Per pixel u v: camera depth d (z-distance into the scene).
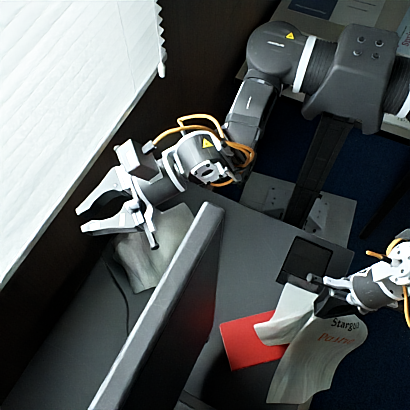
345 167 2.151
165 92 1.050
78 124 0.695
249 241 0.988
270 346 0.887
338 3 1.566
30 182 0.649
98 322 0.912
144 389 0.417
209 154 0.619
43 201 0.689
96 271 0.959
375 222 1.828
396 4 1.561
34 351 0.983
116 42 0.706
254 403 0.847
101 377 0.868
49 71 0.574
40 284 0.877
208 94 1.361
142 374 0.377
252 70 0.860
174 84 1.081
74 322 0.913
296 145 2.207
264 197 1.548
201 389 0.857
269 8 1.609
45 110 0.600
